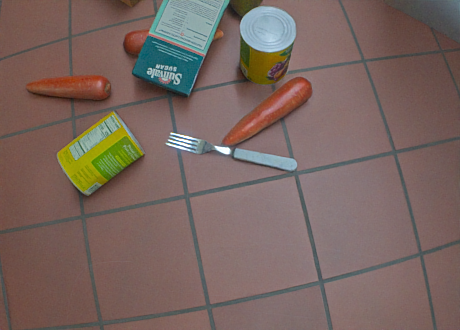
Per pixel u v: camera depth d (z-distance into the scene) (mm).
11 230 540
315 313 504
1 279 522
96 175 497
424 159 550
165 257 527
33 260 529
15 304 513
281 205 540
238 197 544
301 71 587
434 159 550
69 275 523
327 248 524
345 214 535
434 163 548
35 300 515
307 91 542
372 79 582
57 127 577
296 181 548
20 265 527
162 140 567
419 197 537
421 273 511
